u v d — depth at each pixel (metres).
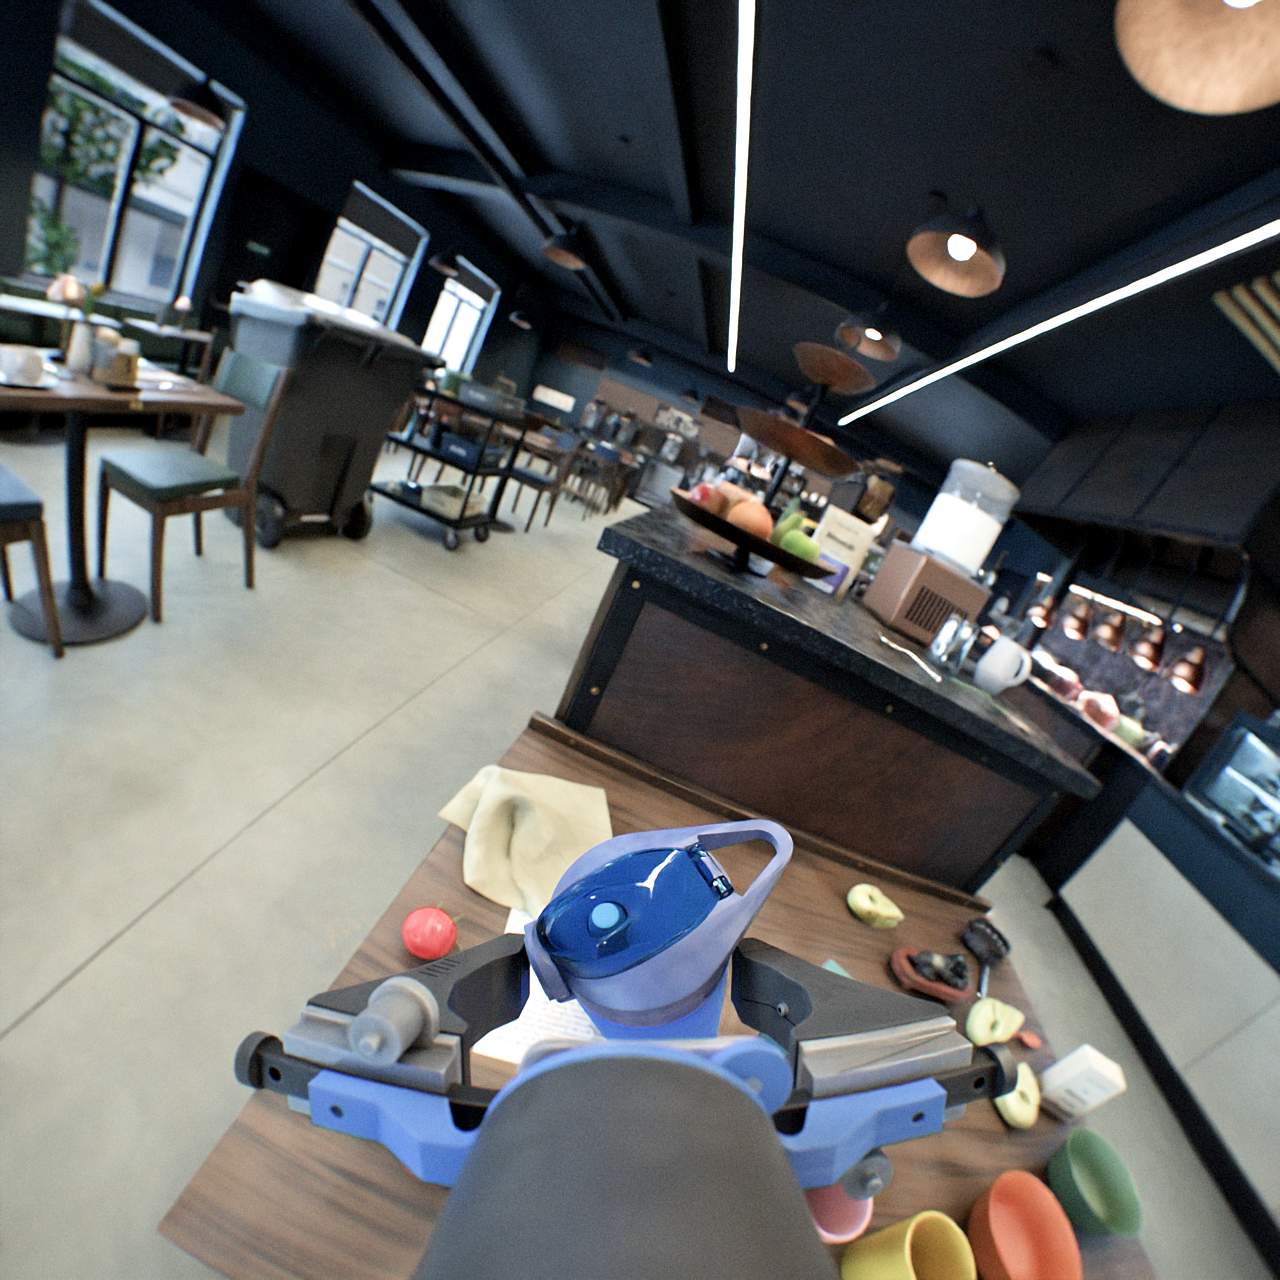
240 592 1.492
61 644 0.814
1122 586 3.149
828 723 0.724
